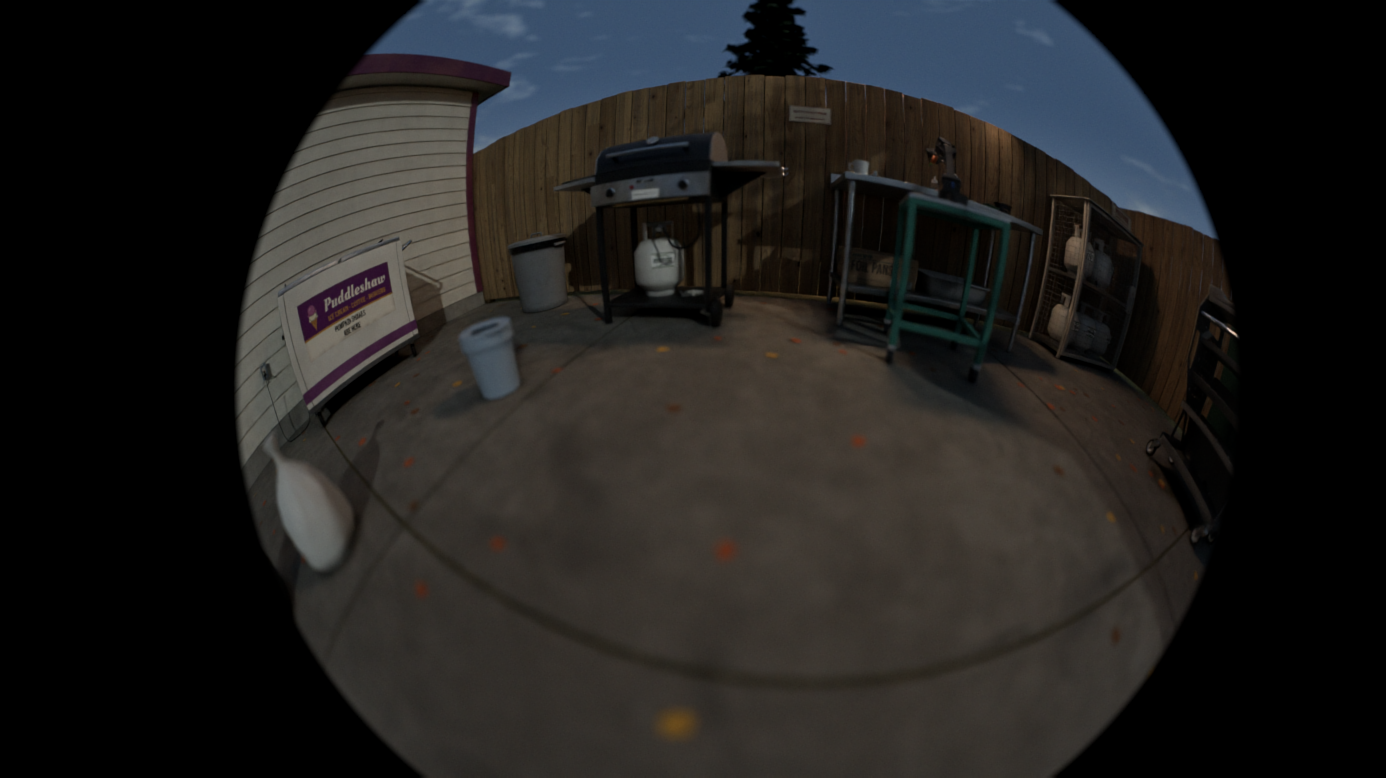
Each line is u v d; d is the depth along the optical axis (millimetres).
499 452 775
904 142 1579
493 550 495
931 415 994
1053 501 574
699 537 605
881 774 158
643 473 761
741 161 1282
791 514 661
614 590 479
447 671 215
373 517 423
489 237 2328
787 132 1705
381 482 542
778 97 1562
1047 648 241
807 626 432
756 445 869
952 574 478
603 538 581
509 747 143
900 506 661
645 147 1220
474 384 1135
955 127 1390
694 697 316
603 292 1698
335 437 624
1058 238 1541
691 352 1413
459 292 2318
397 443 718
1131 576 227
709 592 495
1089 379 1346
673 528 621
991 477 706
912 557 534
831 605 465
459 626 312
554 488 687
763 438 896
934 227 1856
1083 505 521
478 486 646
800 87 1492
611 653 367
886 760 181
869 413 1008
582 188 1561
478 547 489
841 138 1664
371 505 452
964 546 531
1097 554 361
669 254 1693
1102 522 436
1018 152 1301
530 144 1833
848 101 1493
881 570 518
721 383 1170
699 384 1161
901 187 1301
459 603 356
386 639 179
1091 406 1020
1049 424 908
